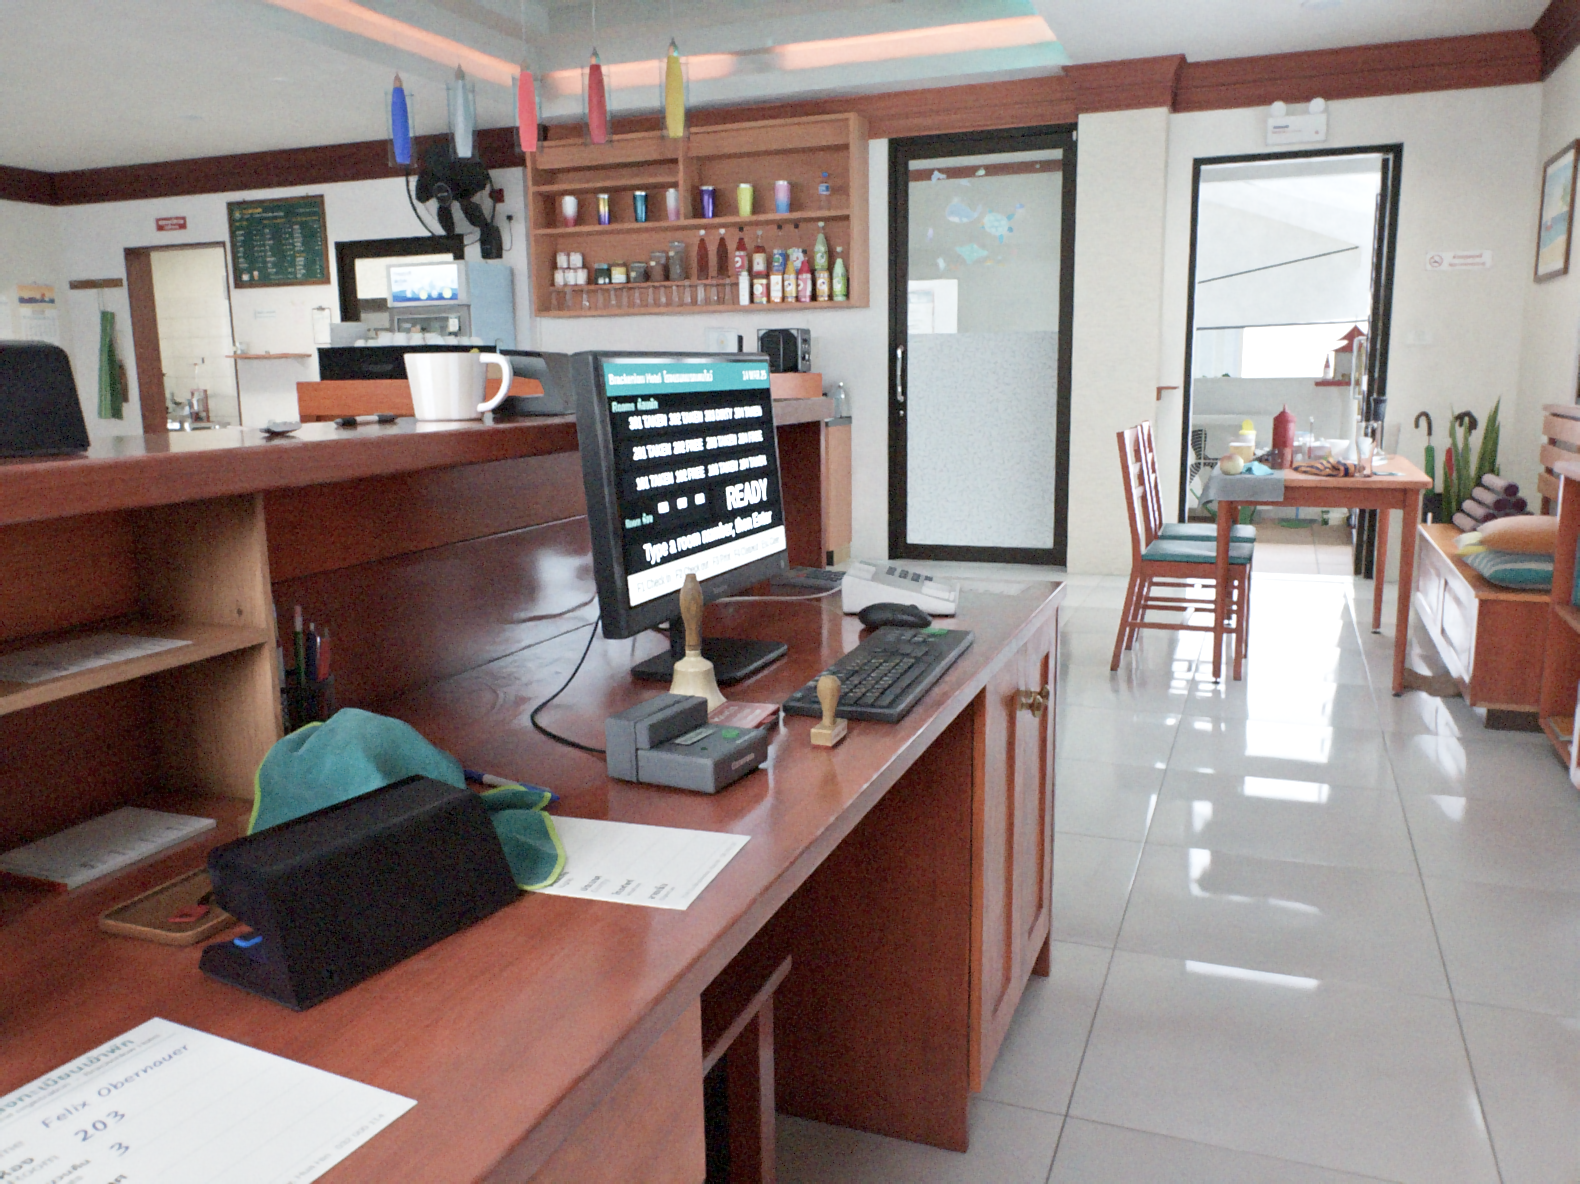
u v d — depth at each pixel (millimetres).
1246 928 2563
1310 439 4763
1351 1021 2197
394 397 6045
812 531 2388
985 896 1777
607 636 1419
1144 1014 2231
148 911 912
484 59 7094
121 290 9282
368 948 814
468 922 886
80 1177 613
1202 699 4305
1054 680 2254
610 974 812
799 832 1055
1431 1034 2150
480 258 8109
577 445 1517
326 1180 609
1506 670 3850
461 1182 606
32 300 9213
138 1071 705
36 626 1071
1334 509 8862
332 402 6186
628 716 1190
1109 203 6526
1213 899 2704
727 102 7175
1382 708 4160
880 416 7399
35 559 1067
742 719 1339
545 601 1820
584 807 1124
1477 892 2718
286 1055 721
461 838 900
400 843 857
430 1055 719
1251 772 3534
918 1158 1836
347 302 8571
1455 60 6015
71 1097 681
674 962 827
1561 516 3566
